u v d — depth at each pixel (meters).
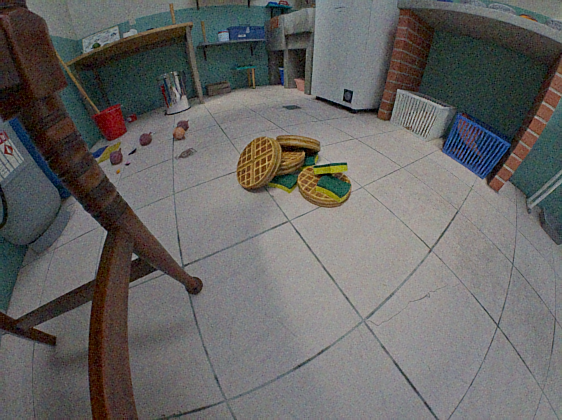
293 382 0.215
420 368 0.199
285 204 0.505
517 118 0.478
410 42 0.687
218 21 1.320
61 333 0.190
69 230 0.419
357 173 0.613
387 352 0.234
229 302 0.316
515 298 0.225
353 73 0.961
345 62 0.964
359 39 0.778
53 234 0.371
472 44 0.508
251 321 0.292
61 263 0.323
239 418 0.168
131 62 1.169
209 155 0.719
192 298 0.317
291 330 0.280
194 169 0.646
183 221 0.462
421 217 0.460
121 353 0.079
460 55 0.622
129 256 0.144
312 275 0.357
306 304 0.314
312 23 1.061
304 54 1.621
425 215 0.466
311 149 0.597
